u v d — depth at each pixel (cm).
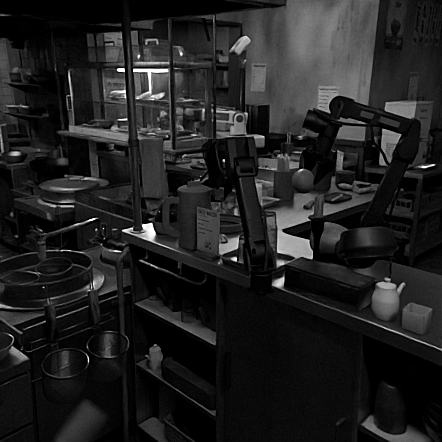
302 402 148.9
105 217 312.2
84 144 408.4
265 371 160.6
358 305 128.3
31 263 228.5
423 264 434.8
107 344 203.1
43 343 182.8
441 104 508.4
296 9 443.4
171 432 204.3
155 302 204.4
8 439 171.3
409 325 119.5
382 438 131.6
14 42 464.4
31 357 181.3
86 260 225.4
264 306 155.1
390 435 132.1
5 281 204.0
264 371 160.9
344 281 130.0
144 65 288.7
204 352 209.6
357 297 127.7
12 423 171.0
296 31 447.3
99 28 358.1
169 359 203.0
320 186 265.8
